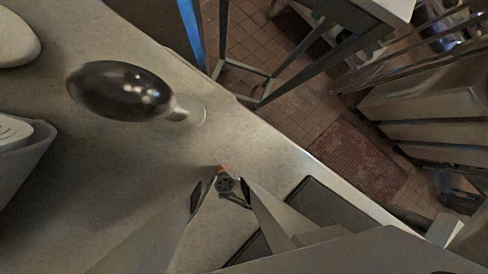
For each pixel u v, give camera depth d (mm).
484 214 69
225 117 147
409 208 1541
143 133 127
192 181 137
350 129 1330
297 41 1204
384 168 1432
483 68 680
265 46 1126
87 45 118
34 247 108
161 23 467
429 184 1637
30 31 99
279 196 161
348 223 182
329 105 1282
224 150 146
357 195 191
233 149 148
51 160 111
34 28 109
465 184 1826
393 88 1071
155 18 439
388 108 1038
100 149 119
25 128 83
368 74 1414
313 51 1244
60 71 113
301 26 1215
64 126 113
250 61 1092
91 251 116
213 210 142
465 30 1429
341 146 1293
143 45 128
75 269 114
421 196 1596
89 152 117
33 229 108
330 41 1000
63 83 113
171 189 132
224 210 145
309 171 172
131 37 126
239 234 149
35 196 108
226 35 615
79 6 117
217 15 1030
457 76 755
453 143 976
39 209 109
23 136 72
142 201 126
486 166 985
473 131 827
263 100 810
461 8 786
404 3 204
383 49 1127
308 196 167
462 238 74
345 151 1312
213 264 141
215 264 142
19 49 95
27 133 76
